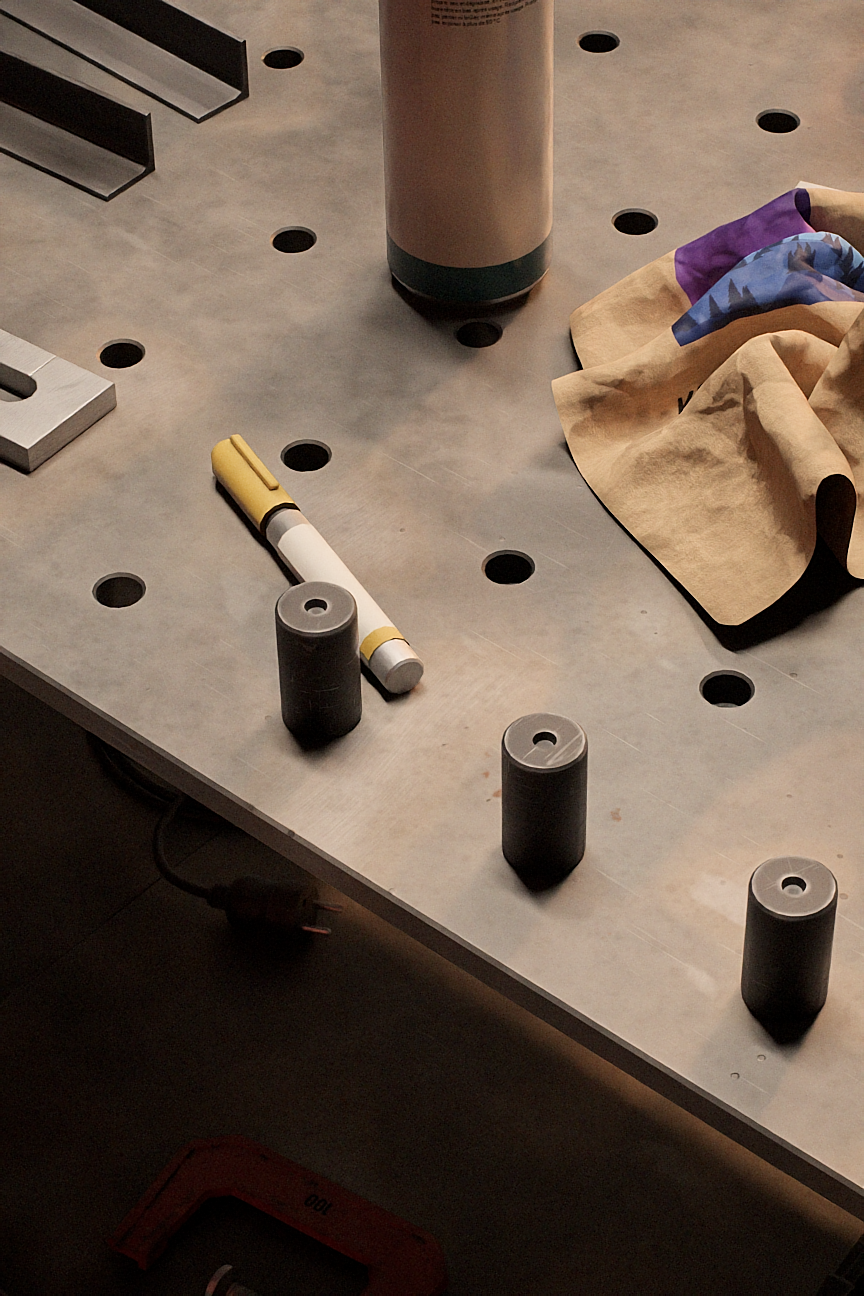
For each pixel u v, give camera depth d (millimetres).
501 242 1284
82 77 1445
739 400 1189
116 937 1938
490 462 1241
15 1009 1898
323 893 1961
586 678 1153
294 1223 1767
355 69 1444
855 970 1051
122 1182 1804
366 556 1203
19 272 1338
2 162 1397
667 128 1404
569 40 1458
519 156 1260
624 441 1239
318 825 1104
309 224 1357
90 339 1303
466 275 1292
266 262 1338
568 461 1241
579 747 1057
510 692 1149
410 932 1083
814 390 1207
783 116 1415
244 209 1366
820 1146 998
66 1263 1763
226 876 1973
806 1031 1032
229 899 1923
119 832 2002
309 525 1194
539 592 1187
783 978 1020
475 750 1128
